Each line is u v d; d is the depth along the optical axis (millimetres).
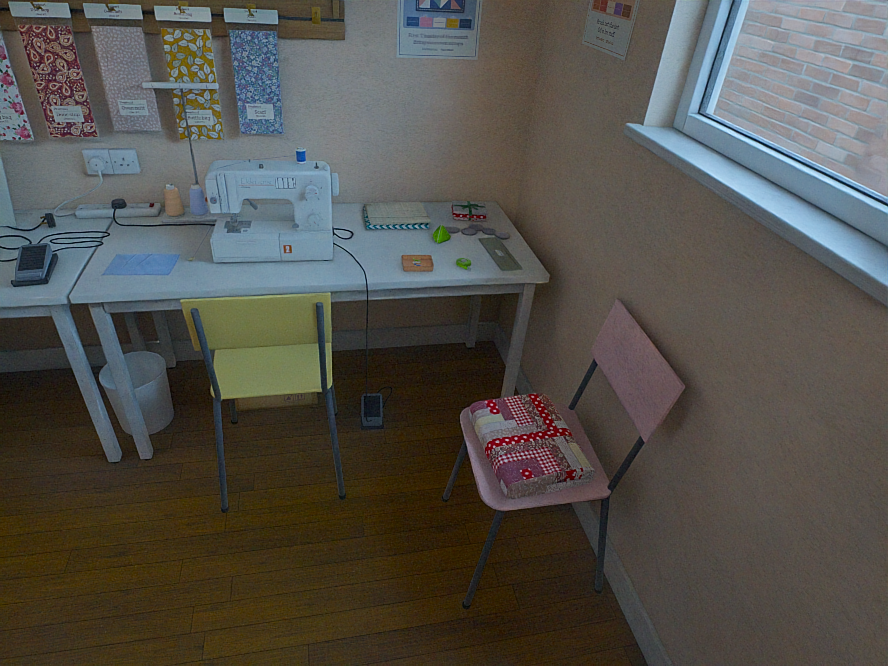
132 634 1563
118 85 1834
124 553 1762
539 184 2198
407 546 1862
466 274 1870
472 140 2242
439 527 1931
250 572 1745
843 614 979
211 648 1551
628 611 1689
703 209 1284
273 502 1964
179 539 1819
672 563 1482
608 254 1716
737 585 1243
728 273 1218
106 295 1628
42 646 1515
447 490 1981
